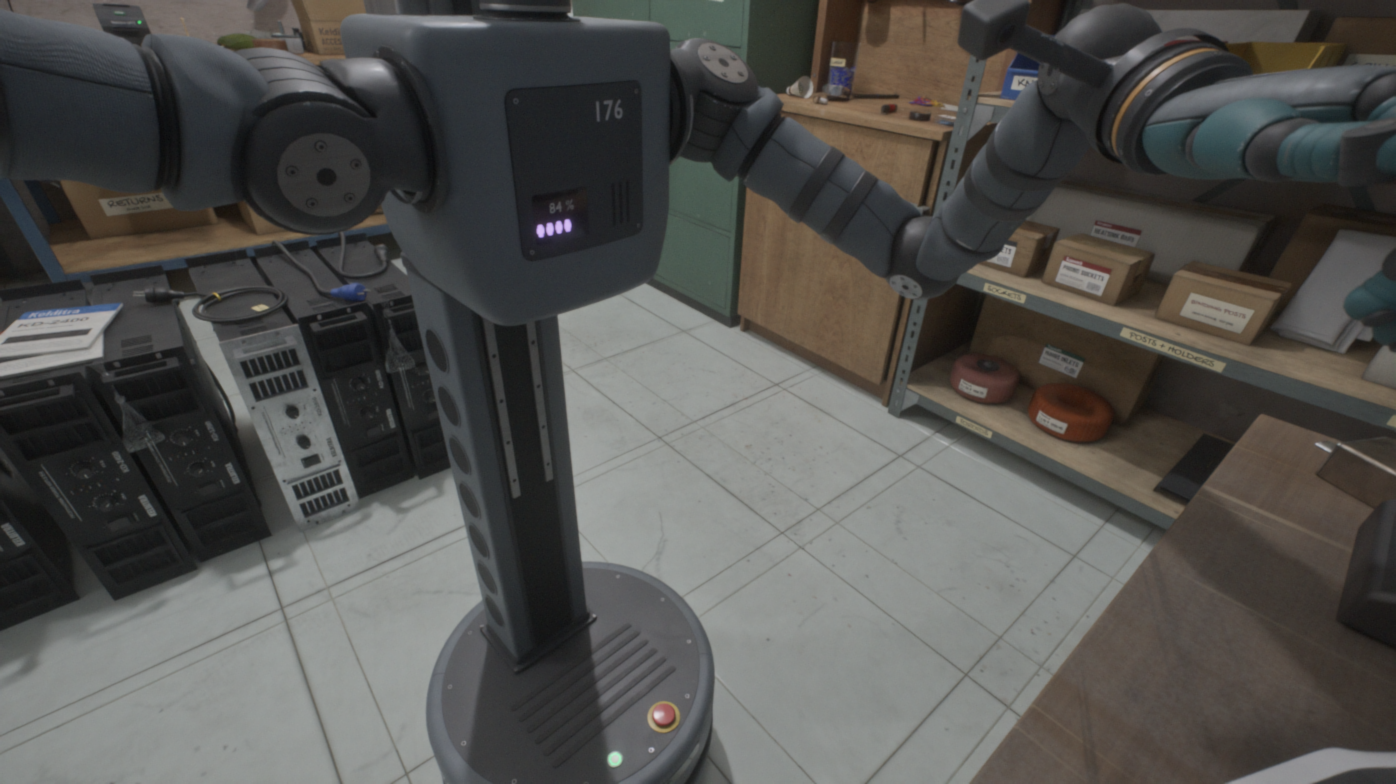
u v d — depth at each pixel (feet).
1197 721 0.977
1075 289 4.972
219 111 1.097
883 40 6.828
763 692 3.885
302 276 5.166
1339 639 1.118
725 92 1.887
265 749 3.500
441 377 2.396
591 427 6.214
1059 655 4.169
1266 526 1.356
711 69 1.885
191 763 3.433
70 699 3.726
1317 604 1.182
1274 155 0.795
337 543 4.808
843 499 5.428
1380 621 1.089
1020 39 1.084
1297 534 1.339
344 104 1.237
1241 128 0.846
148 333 4.247
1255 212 4.965
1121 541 5.089
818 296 6.805
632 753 2.835
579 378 6.993
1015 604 4.517
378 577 4.549
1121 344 5.543
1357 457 1.433
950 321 6.803
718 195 7.442
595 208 1.698
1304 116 0.812
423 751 3.513
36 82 0.947
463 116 1.397
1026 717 0.972
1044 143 1.370
